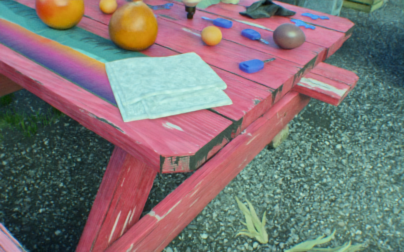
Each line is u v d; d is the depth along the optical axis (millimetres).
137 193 777
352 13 3618
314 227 1261
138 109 549
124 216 770
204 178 962
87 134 1633
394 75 2405
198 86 601
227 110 572
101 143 1584
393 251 1195
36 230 1175
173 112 543
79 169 1431
